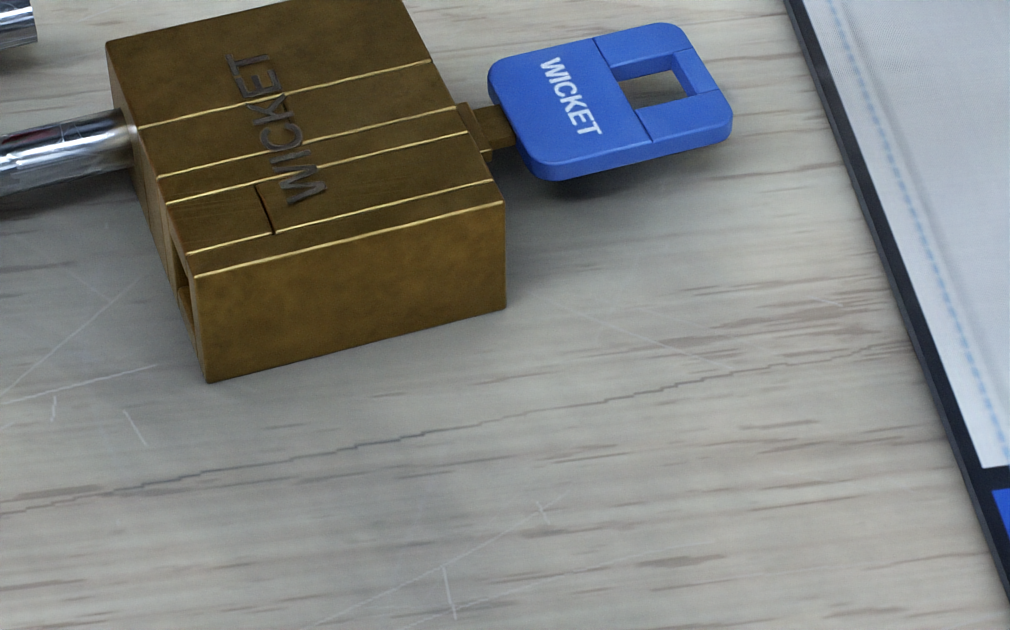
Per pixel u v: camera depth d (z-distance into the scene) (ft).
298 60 1.207
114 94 1.227
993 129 1.256
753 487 1.113
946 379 1.144
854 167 1.238
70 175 1.208
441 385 1.155
